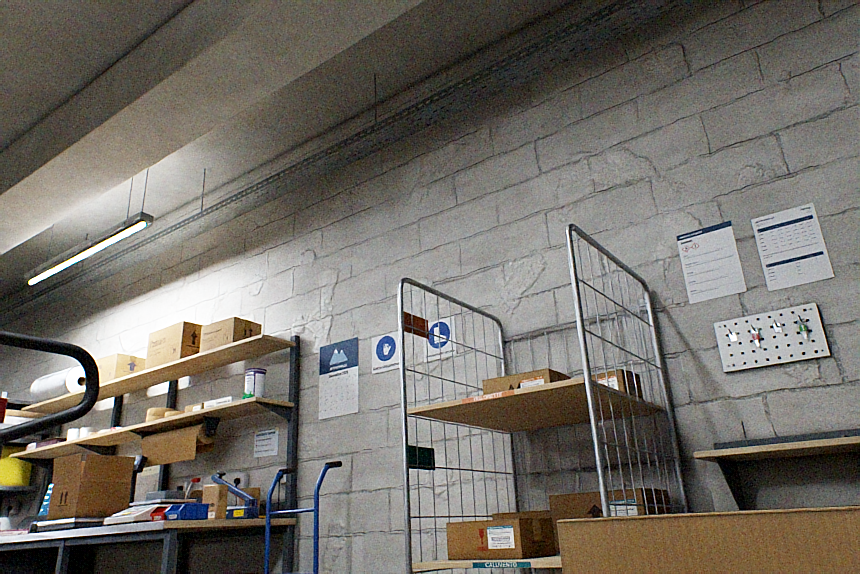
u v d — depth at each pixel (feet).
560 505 7.682
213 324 13.048
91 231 17.977
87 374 4.727
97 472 12.081
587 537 2.105
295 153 14.519
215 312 14.756
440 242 11.281
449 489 9.879
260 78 10.495
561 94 10.562
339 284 12.540
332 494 11.250
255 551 12.003
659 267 8.824
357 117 13.542
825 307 7.534
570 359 9.248
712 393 8.010
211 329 13.041
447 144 11.795
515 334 9.777
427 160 11.993
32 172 12.836
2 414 4.216
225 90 10.735
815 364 7.444
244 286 14.359
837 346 7.364
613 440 8.583
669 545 1.975
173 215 17.022
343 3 9.108
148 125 11.537
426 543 9.875
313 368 12.360
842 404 7.195
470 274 10.709
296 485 11.820
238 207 13.937
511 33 11.547
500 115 11.221
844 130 7.911
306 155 14.256
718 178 8.665
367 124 13.290
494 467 8.840
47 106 12.890
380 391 11.211
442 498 9.912
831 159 7.911
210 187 16.041
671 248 8.794
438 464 10.114
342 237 12.844
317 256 13.147
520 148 10.773
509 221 10.517
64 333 18.957
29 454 16.241
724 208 8.514
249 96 10.904
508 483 9.322
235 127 13.777
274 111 13.323
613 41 10.230
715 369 8.061
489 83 10.457
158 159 12.556
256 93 10.839
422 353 10.877
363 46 11.679
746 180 8.441
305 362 12.537
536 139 10.625
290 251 13.712
